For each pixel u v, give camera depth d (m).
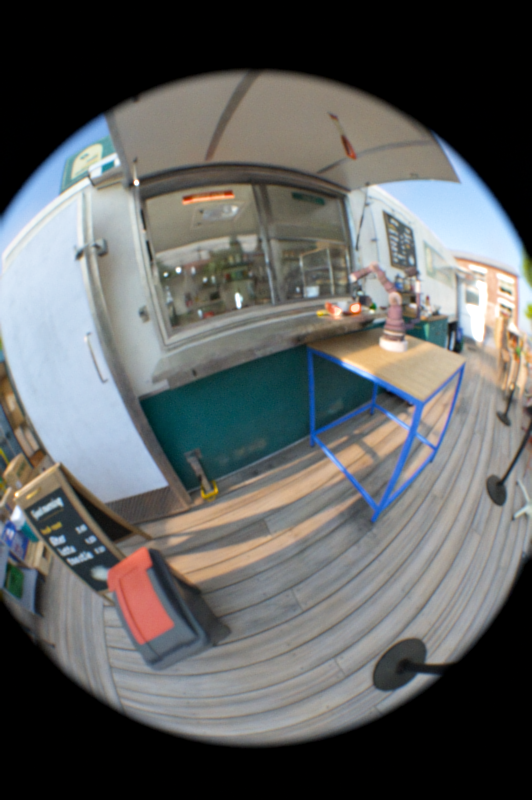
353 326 1.190
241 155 0.430
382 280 0.691
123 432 0.804
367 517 0.883
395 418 1.302
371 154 0.258
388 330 0.773
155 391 0.951
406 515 0.783
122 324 0.745
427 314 1.022
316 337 1.109
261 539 0.951
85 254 0.409
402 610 0.374
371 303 0.868
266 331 0.748
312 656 0.359
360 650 0.304
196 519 1.123
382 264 1.081
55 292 0.404
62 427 0.653
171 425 1.068
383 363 0.687
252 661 0.382
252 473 1.388
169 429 1.073
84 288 0.475
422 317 1.073
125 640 0.369
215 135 0.249
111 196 0.388
